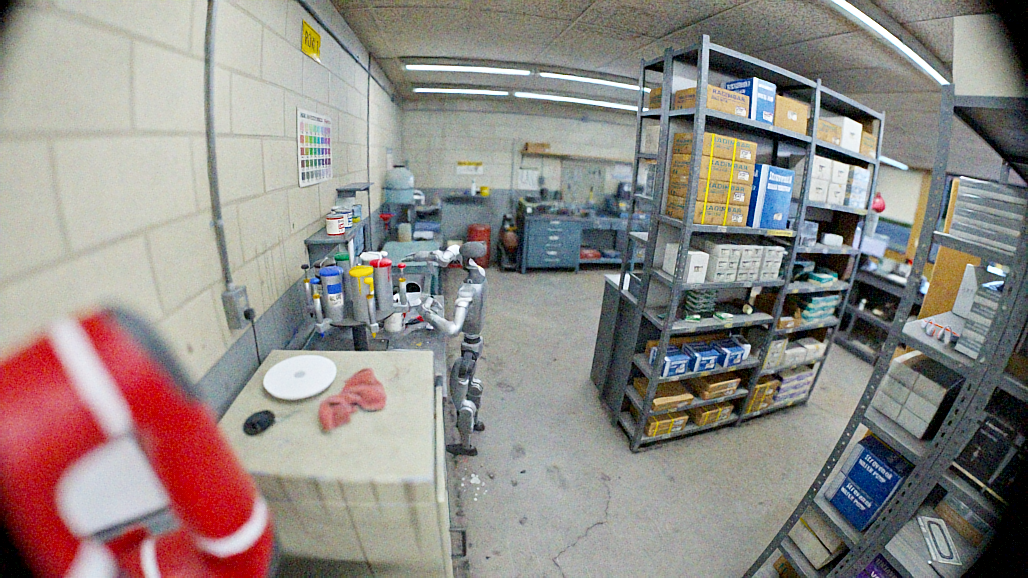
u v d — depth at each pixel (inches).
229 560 12.14
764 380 88.31
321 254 63.12
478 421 92.33
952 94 19.02
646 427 83.98
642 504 67.36
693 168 61.82
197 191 29.25
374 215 130.26
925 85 52.10
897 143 120.74
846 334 128.52
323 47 61.76
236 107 34.84
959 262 43.84
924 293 90.36
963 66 17.67
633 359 85.80
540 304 174.74
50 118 11.85
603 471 77.45
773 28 56.06
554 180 231.81
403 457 29.10
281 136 48.49
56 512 4.55
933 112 65.18
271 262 47.35
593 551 57.15
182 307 27.19
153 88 20.90
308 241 60.54
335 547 28.95
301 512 26.73
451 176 220.95
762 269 72.70
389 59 112.42
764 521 58.04
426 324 74.42
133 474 11.78
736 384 83.86
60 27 10.76
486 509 67.04
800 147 76.56
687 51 59.09
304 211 60.52
